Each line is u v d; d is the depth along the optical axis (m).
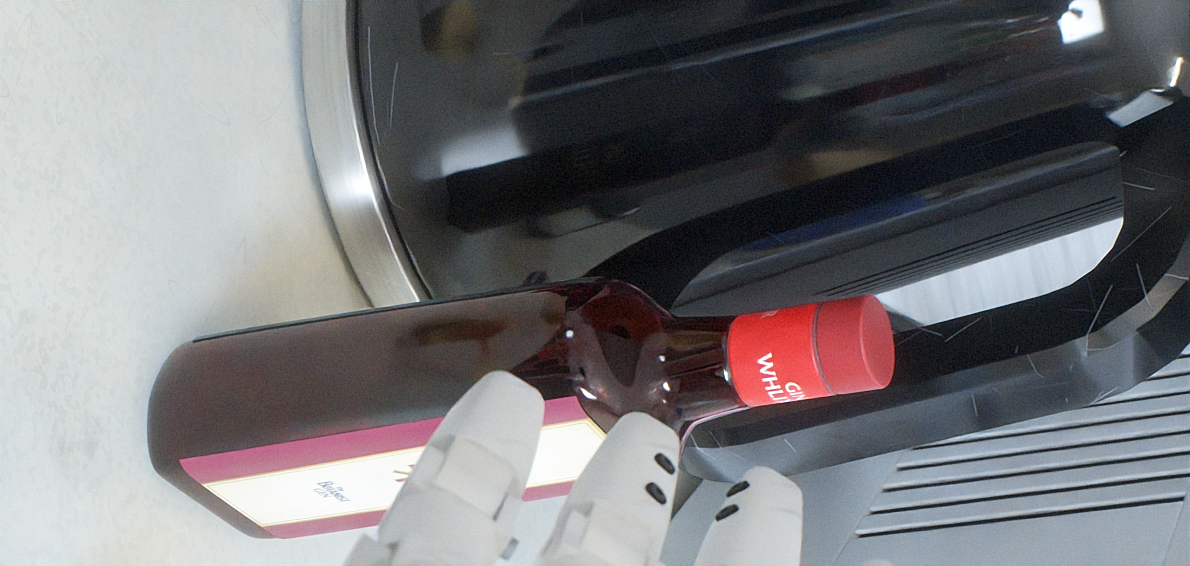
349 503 0.511
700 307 0.586
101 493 0.500
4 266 0.480
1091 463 0.668
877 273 0.572
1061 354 0.495
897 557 0.644
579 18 0.549
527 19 0.555
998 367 0.502
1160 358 0.502
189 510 0.529
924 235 0.553
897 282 0.582
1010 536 0.632
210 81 0.558
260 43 0.581
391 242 0.588
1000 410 0.515
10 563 0.471
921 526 0.664
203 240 0.547
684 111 0.542
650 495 0.279
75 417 0.495
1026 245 0.568
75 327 0.499
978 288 0.834
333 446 0.485
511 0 0.558
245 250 0.563
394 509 0.252
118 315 0.514
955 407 0.515
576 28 0.549
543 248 0.574
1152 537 0.600
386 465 0.489
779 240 0.558
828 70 0.526
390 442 0.479
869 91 0.525
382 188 0.586
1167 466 0.643
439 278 0.591
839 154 0.536
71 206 0.503
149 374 0.521
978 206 0.541
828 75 0.526
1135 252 0.497
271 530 0.533
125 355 0.514
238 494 0.515
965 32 0.511
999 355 0.502
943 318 0.846
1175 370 0.716
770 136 0.538
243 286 0.560
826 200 0.545
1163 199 0.498
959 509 0.664
